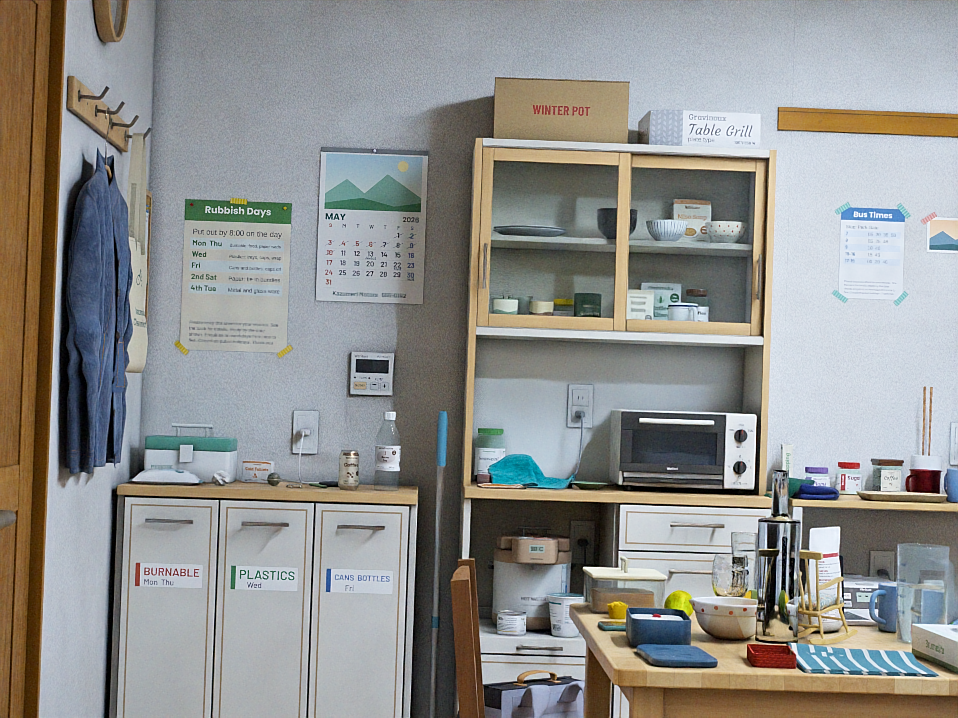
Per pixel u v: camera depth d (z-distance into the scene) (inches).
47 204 148.90
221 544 182.51
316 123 200.94
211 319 200.12
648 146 189.82
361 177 200.85
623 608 137.71
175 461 191.41
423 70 201.45
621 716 184.48
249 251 200.39
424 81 201.43
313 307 200.59
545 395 200.61
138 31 189.14
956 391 202.92
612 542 186.48
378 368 200.00
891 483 197.74
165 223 200.18
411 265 200.88
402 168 201.02
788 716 114.77
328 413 200.45
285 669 182.52
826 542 134.55
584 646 184.55
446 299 201.12
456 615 124.21
